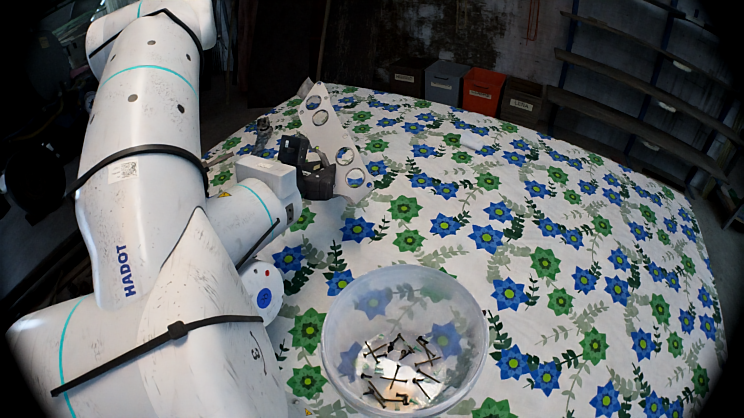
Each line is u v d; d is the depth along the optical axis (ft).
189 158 0.528
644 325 1.334
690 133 4.928
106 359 0.243
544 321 1.559
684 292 1.395
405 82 8.542
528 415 1.145
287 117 3.767
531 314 1.612
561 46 6.378
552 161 2.779
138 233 0.365
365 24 8.221
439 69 8.954
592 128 7.306
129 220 0.364
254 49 9.209
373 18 8.098
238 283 0.529
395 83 8.749
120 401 0.222
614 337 1.349
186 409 0.248
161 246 0.388
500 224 2.193
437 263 1.980
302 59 9.055
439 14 7.807
